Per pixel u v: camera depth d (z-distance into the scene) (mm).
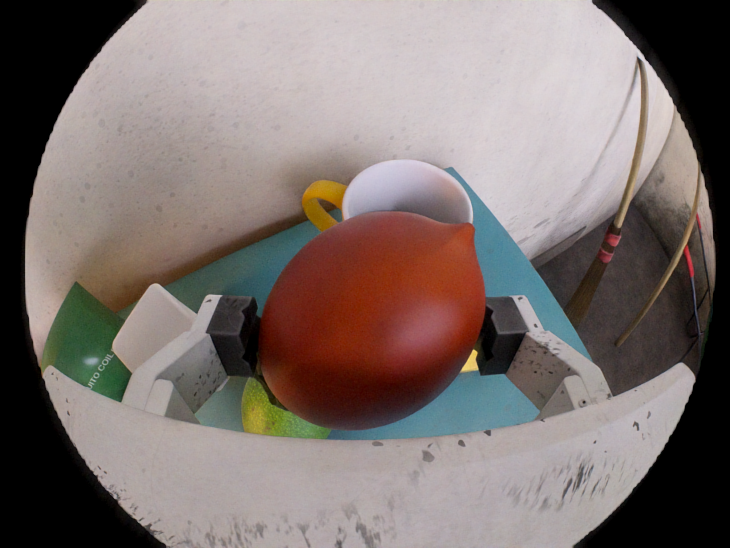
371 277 66
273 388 81
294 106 254
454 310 67
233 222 331
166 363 64
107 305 309
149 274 318
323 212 276
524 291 305
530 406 250
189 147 232
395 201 276
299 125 274
